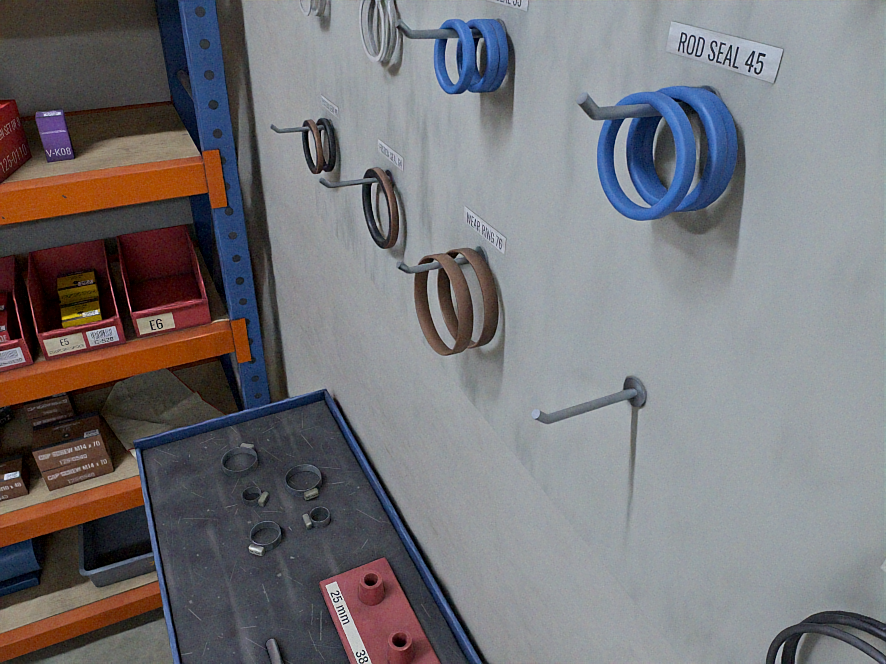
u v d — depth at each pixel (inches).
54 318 54.01
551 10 14.51
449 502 28.99
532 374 19.04
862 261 9.49
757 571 12.77
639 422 15.10
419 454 31.18
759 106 10.43
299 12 32.32
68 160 45.66
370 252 29.56
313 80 31.39
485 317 19.36
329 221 34.39
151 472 37.81
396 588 31.57
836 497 10.78
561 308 16.92
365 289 32.85
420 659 28.63
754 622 13.14
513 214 17.97
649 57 12.28
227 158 46.60
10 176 42.99
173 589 31.54
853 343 9.91
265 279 58.72
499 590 26.13
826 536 11.12
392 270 27.53
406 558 33.58
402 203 24.89
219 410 66.57
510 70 16.49
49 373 48.70
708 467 13.39
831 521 10.96
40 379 48.61
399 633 28.44
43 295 55.08
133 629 67.91
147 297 57.19
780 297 10.92
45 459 55.23
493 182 18.53
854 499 10.47
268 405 42.00
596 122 14.07
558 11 14.31
